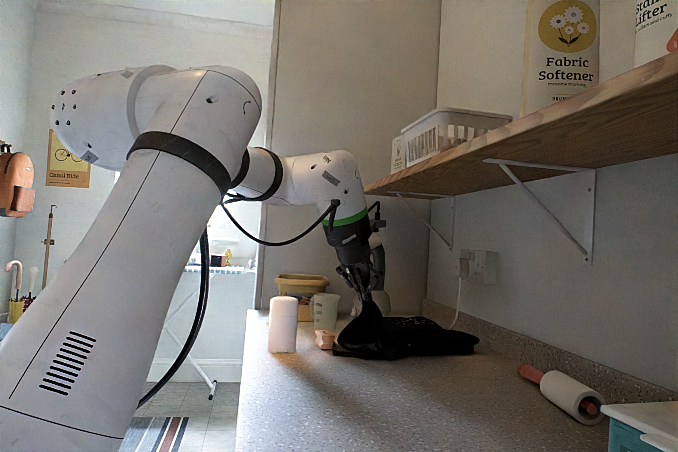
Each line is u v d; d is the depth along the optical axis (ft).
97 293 1.220
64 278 1.245
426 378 2.800
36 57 10.895
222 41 11.711
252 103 1.697
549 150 2.328
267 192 2.928
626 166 2.534
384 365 3.040
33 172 10.044
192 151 1.472
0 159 9.316
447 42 5.206
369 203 5.228
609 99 1.509
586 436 2.041
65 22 11.031
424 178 3.603
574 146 2.205
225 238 11.524
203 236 1.855
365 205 3.124
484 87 4.256
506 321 3.633
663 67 1.301
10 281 10.624
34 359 1.100
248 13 11.085
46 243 10.756
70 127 1.822
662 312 2.247
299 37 5.123
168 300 1.398
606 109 1.611
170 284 1.396
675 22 1.521
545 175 3.105
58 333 1.142
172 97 1.580
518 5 3.753
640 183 2.432
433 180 3.685
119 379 1.190
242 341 11.636
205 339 11.471
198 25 11.571
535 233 3.332
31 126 10.843
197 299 11.458
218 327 11.536
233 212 12.020
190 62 11.554
